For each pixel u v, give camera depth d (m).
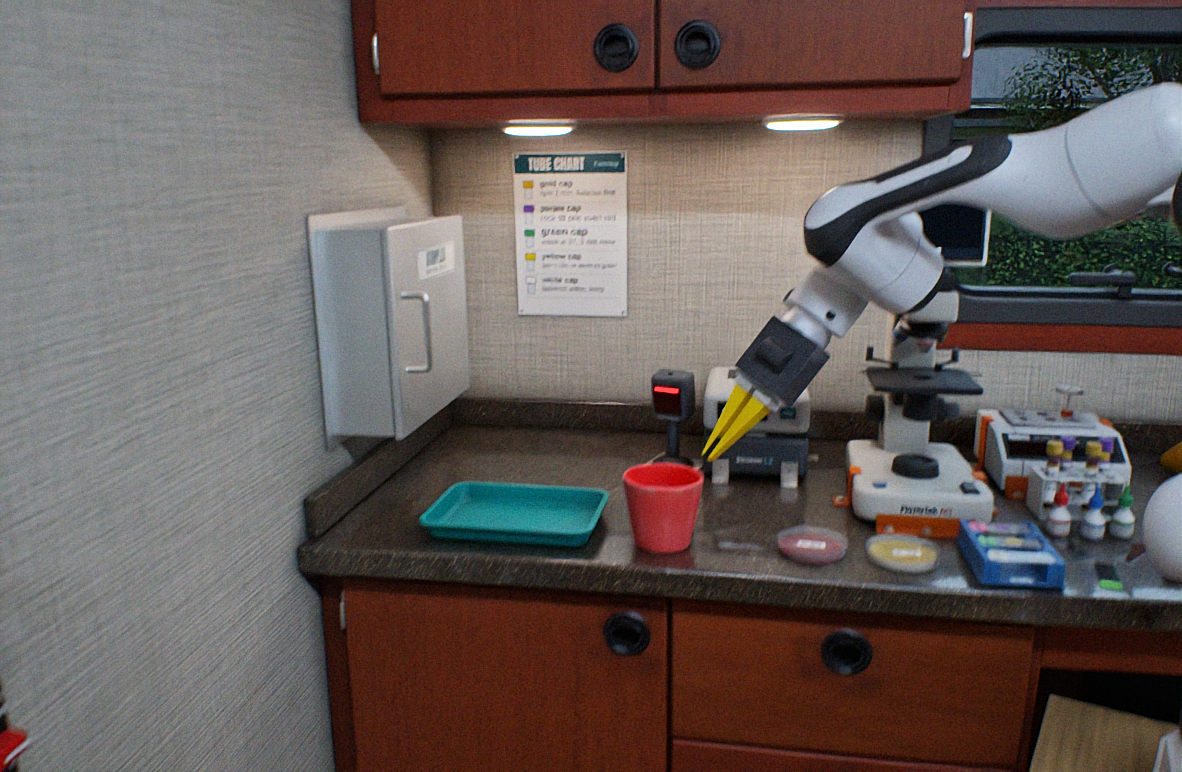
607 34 1.288
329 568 1.249
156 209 0.942
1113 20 1.456
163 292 0.958
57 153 0.802
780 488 1.445
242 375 1.110
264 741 1.189
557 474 1.521
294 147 1.218
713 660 1.218
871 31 1.230
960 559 1.185
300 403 1.253
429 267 1.412
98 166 0.855
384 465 1.495
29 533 0.784
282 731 1.235
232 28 1.066
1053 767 1.042
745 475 1.506
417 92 1.359
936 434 1.654
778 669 1.204
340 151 1.351
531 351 1.775
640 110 1.327
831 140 1.586
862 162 1.586
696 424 1.730
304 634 1.288
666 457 1.538
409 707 1.320
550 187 1.688
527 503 1.383
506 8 1.307
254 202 1.125
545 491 1.379
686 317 1.704
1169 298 1.576
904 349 1.410
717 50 1.267
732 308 1.685
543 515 1.339
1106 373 1.596
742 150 1.616
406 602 1.280
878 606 1.123
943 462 1.402
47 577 0.807
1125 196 0.850
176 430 0.987
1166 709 1.311
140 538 0.934
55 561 0.816
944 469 1.370
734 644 1.207
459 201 1.729
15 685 0.770
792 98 1.287
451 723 1.314
